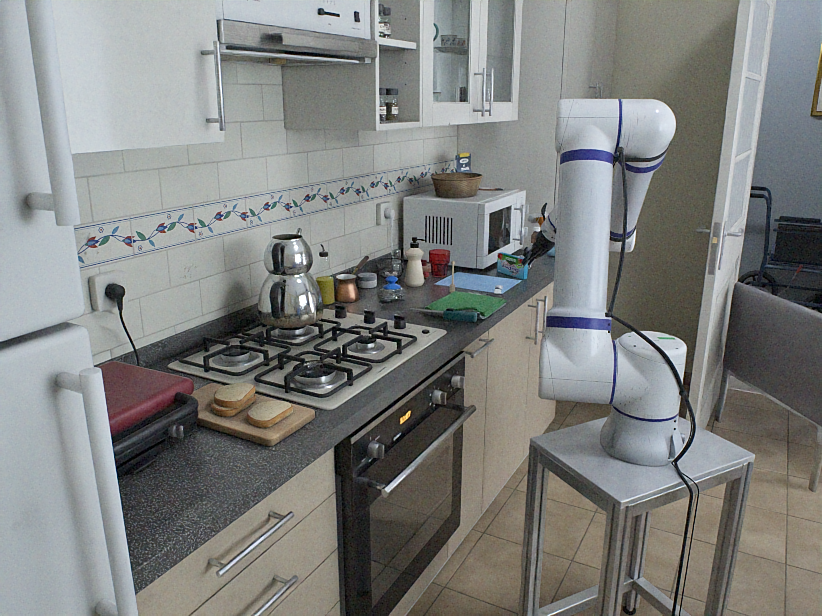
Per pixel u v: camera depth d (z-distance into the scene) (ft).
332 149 7.485
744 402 11.688
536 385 9.131
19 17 2.049
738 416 11.170
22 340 2.272
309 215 7.288
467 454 7.170
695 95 11.126
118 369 4.490
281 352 5.646
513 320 7.880
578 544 7.960
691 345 12.202
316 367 5.246
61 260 2.297
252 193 6.447
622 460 5.315
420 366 5.553
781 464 9.679
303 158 7.052
